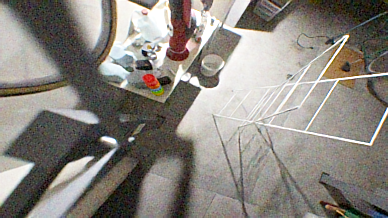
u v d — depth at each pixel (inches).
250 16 82.62
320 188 74.08
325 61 86.16
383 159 82.47
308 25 88.11
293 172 73.09
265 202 68.79
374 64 91.71
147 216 60.49
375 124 85.13
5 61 20.23
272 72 79.55
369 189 78.32
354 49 90.97
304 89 81.13
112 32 19.88
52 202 7.89
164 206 61.99
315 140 77.59
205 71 67.38
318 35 88.18
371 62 73.71
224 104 72.68
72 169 39.56
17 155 9.81
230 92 74.10
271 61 80.46
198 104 70.65
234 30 79.70
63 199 8.20
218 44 76.98
